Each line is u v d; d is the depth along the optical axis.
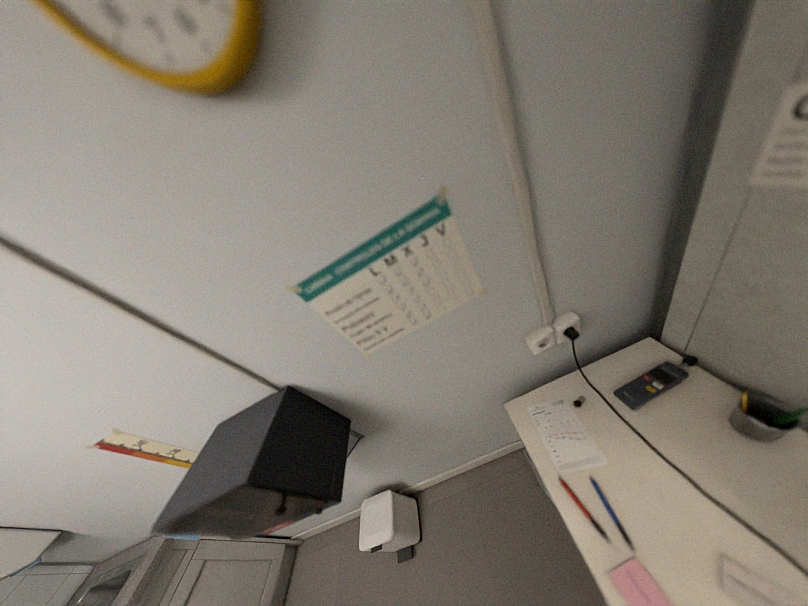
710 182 0.427
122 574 0.999
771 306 0.439
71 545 0.991
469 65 0.337
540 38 0.334
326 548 1.432
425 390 0.804
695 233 0.494
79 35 0.237
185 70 0.270
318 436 0.658
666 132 0.445
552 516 1.043
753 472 0.479
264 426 0.558
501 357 0.774
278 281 0.475
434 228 0.469
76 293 0.417
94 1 0.233
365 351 0.636
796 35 0.281
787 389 0.486
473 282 0.567
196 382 0.591
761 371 0.515
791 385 0.476
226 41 0.263
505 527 1.095
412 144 0.380
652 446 0.575
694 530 0.465
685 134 0.454
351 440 0.912
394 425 0.906
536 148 0.419
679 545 0.461
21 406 0.536
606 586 0.470
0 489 0.692
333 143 0.361
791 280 0.395
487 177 0.432
